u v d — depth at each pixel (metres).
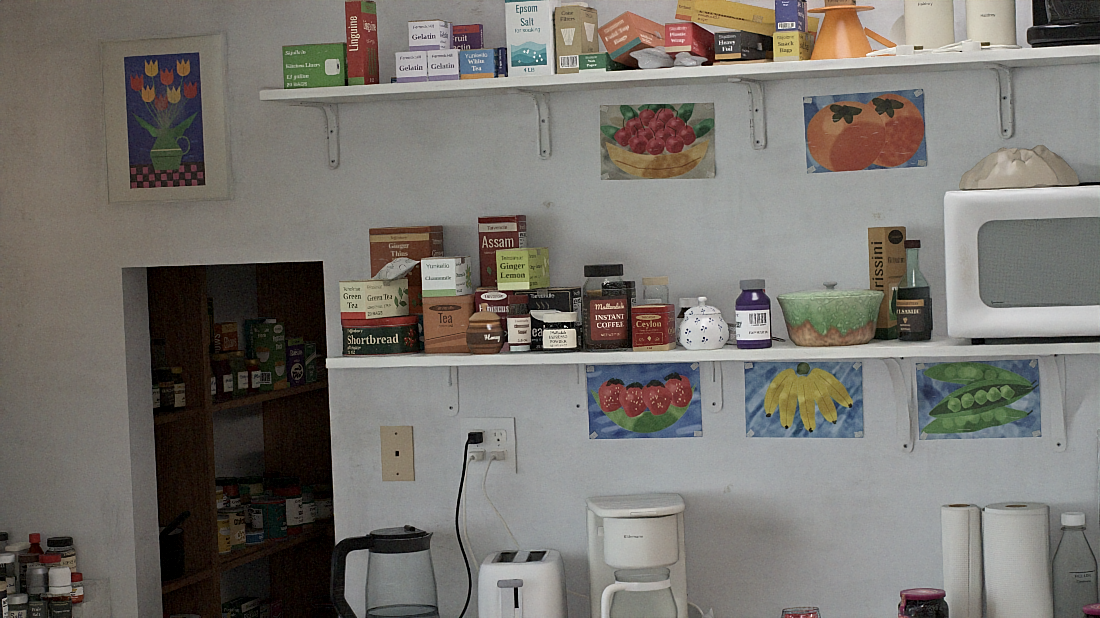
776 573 4.913
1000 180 4.466
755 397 4.903
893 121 4.793
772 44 4.818
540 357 4.717
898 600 4.844
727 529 4.937
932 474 4.811
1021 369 4.747
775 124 4.864
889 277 4.718
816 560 4.888
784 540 4.905
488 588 4.784
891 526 4.840
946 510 4.707
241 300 7.496
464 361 4.763
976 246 4.424
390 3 5.085
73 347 5.340
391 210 5.109
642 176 4.946
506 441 5.057
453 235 5.072
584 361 4.692
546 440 5.038
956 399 4.787
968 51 4.455
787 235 4.869
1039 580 4.628
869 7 4.546
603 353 4.680
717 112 4.896
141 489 5.361
